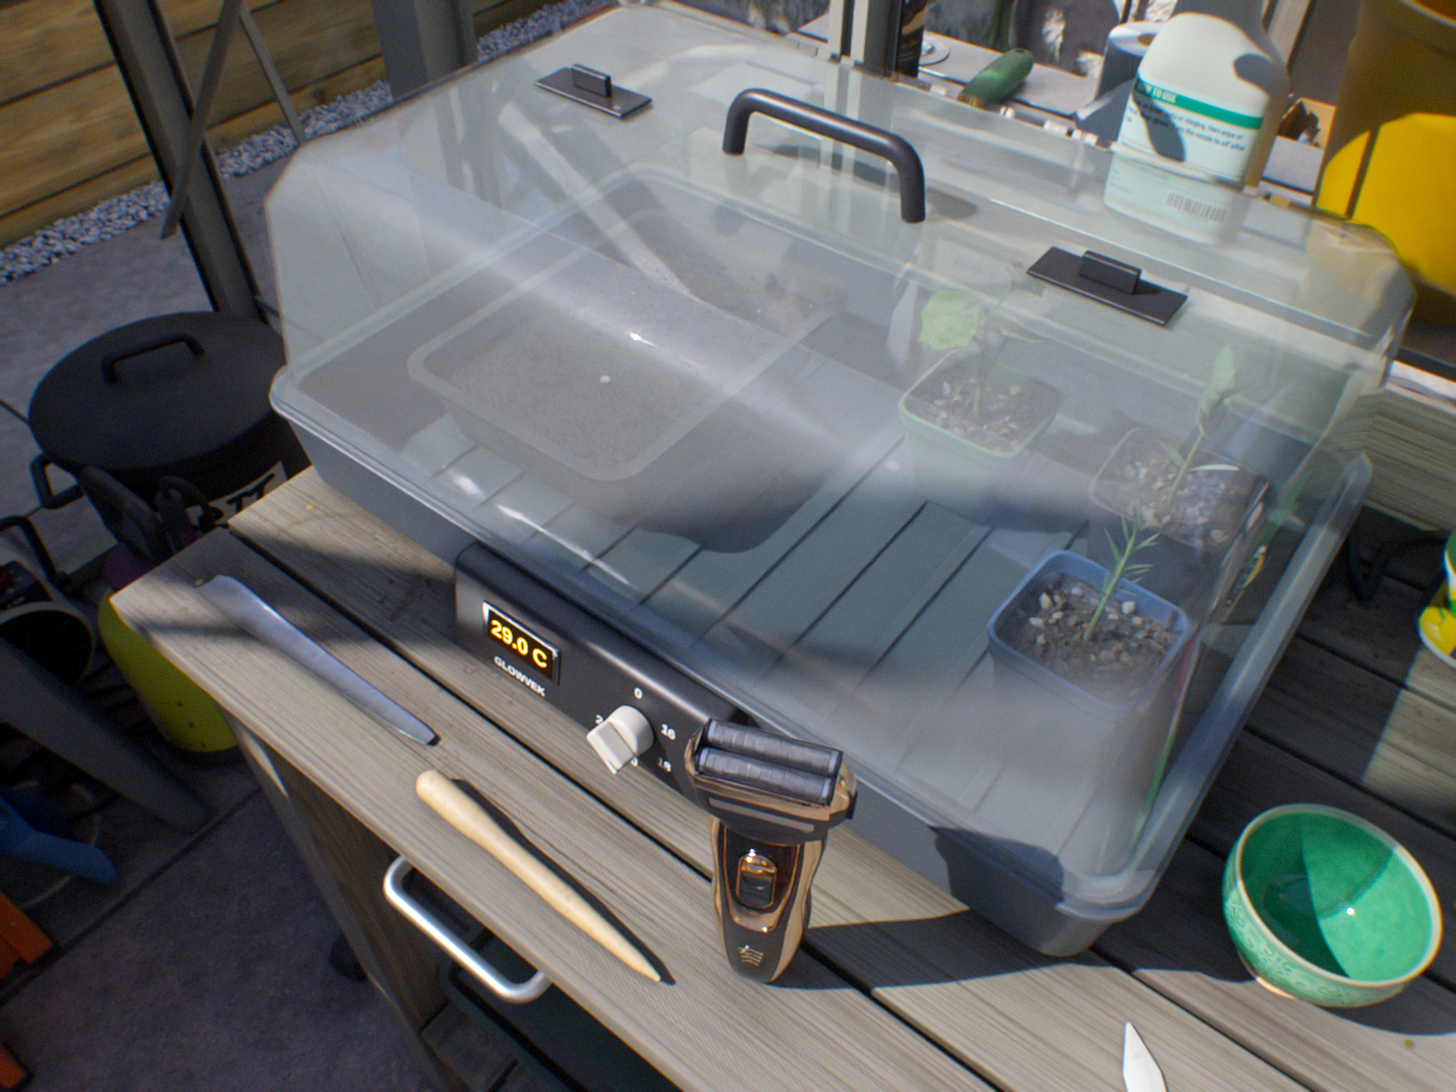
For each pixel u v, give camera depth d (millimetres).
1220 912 502
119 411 1372
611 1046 983
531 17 3134
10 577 1383
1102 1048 461
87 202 2403
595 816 533
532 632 542
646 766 533
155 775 1302
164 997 1266
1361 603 628
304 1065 1217
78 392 1400
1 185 2251
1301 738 566
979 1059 457
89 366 1434
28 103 2223
